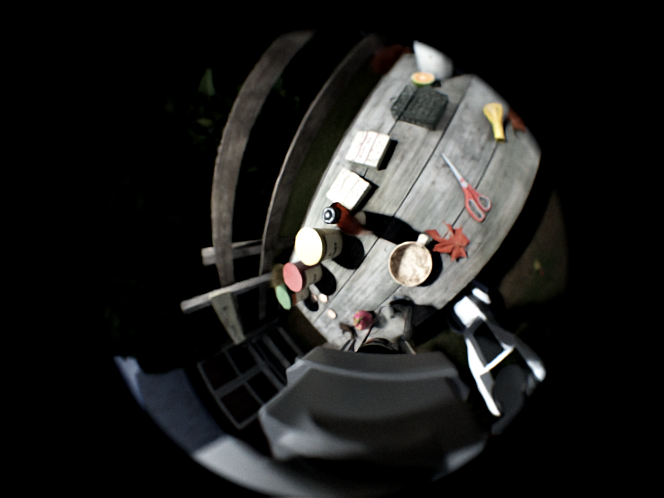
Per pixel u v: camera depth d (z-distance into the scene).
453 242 0.235
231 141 0.323
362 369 0.052
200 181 0.592
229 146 0.335
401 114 0.187
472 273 0.217
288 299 0.516
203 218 0.836
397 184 0.287
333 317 0.557
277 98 0.425
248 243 0.965
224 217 0.592
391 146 0.254
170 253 0.716
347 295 0.488
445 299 0.278
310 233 0.350
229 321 1.065
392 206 0.316
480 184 0.147
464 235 0.213
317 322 0.653
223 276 0.849
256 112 0.279
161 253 0.570
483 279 0.482
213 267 1.225
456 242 0.229
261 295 1.505
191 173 0.475
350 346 0.109
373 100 0.202
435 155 0.195
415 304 0.338
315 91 0.721
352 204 0.352
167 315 0.770
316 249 0.351
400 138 0.228
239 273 1.665
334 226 0.446
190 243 0.831
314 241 0.348
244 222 1.461
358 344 0.519
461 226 0.215
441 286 0.281
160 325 0.723
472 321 0.235
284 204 0.904
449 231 0.240
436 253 0.275
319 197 0.451
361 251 0.410
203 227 0.943
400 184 0.283
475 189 0.165
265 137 0.748
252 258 2.032
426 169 0.226
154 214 0.395
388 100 0.179
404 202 0.293
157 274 0.688
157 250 0.509
